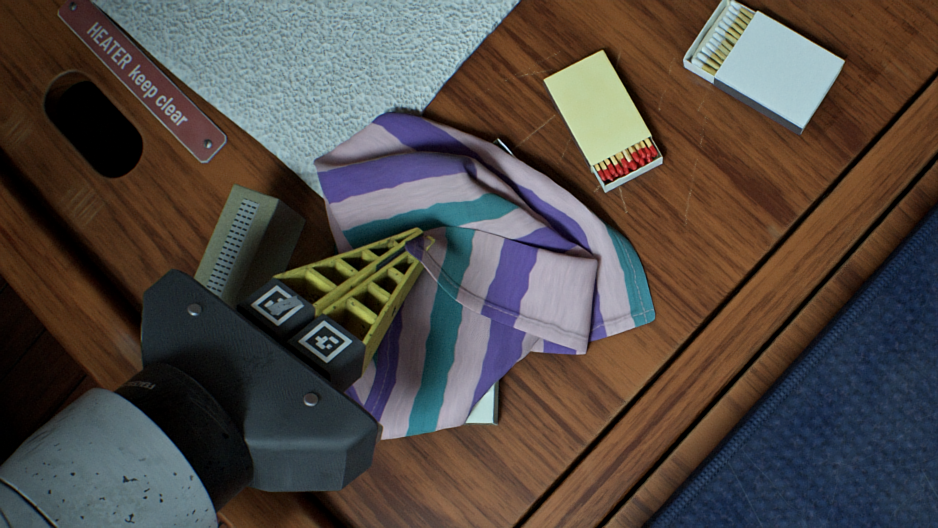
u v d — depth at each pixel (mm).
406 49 568
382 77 565
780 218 561
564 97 556
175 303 424
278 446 401
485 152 547
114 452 355
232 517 511
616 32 576
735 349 550
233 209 512
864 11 580
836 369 503
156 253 553
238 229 510
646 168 556
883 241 560
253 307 443
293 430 405
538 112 568
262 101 562
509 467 539
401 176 523
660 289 554
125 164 1093
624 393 546
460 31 569
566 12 577
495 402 543
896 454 494
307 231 556
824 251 559
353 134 559
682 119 568
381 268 485
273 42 568
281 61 566
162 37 566
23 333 1095
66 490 341
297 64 566
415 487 537
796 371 502
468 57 570
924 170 989
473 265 528
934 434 495
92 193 558
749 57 559
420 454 539
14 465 346
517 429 542
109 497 347
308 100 563
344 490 536
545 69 572
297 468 413
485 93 569
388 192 526
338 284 487
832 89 572
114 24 572
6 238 531
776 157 566
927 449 494
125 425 362
